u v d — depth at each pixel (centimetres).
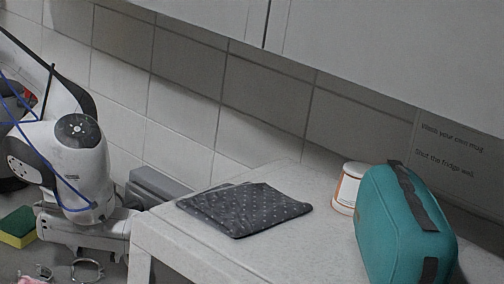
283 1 87.6
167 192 139.0
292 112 128.2
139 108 155.1
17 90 149.5
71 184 106.6
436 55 75.9
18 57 111.1
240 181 113.0
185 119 146.4
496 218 106.0
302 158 128.9
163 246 95.7
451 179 109.7
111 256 125.2
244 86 134.2
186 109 145.6
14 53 110.6
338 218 106.1
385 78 80.7
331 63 85.1
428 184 112.6
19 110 150.5
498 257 101.2
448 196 110.7
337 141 123.1
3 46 109.0
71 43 166.3
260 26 90.8
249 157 137.2
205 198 104.3
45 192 149.2
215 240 95.5
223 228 97.8
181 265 94.1
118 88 158.3
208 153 144.2
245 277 88.6
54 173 103.2
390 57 79.7
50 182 108.0
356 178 105.4
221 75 137.3
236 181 112.8
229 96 137.1
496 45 71.2
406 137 114.1
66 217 117.8
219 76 137.7
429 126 110.3
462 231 110.9
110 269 132.2
